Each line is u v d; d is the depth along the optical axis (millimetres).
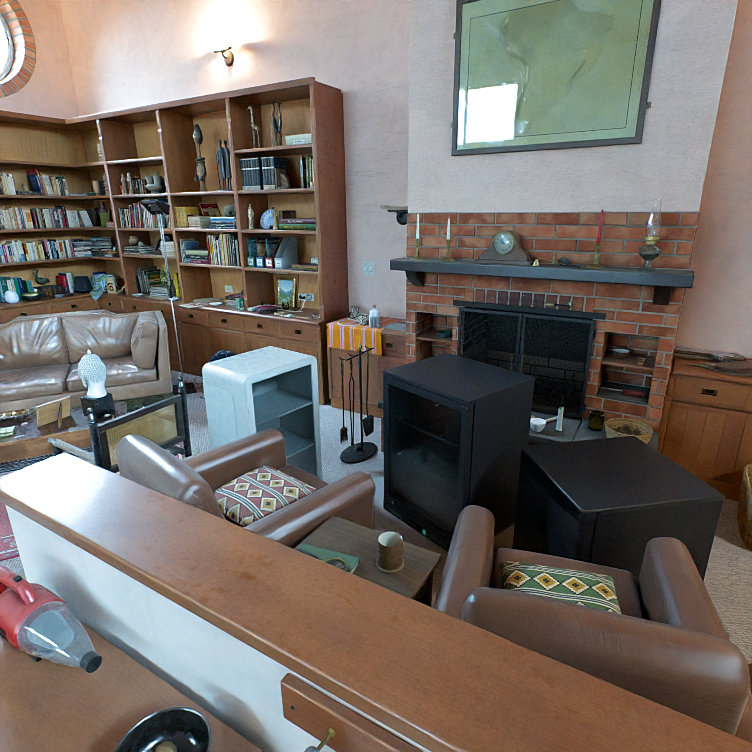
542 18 2650
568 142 2733
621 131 2608
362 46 3812
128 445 1855
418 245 3273
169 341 5335
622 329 2873
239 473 2350
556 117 2744
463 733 618
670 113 2490
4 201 5251
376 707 658
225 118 4672
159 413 2672
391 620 789
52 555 1157
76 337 4407
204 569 905
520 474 2362
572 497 1920
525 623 1057
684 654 973
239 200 4380
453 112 3003
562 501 2038
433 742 619
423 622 785
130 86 5208
